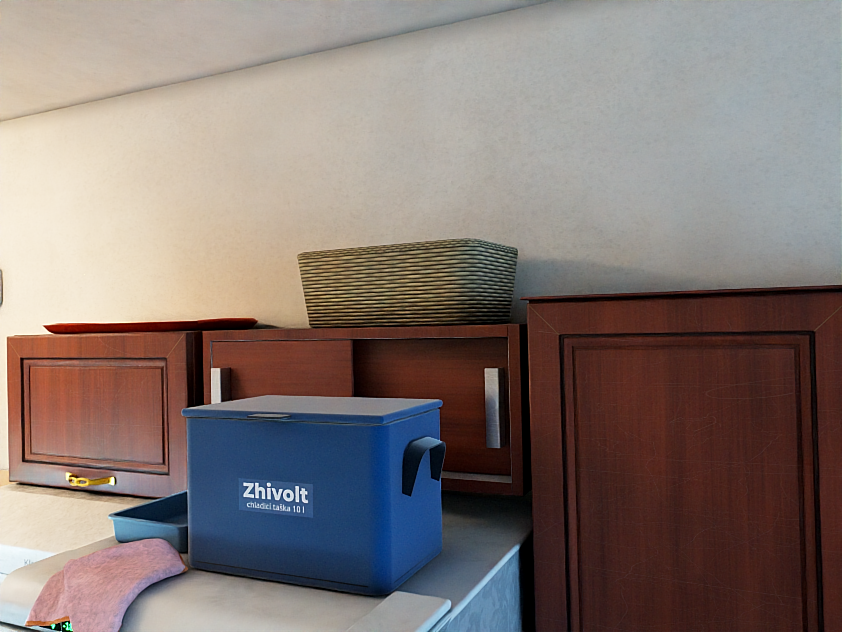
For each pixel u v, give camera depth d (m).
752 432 0.854
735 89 1.165
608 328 0.920
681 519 0.888
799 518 0.833
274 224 1.560
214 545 0.888
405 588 0.826
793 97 1.129
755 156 1.152
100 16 1.314
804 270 1.122
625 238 1.240
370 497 0.798
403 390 1.135
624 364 0.917
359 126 1.468
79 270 1.820
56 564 0.937
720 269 1.175
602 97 1.257
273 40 1.443
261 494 0.858
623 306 0.912
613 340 0.921
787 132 1.133
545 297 0.945
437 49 1.393
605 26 1.255
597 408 0.932
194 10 1.298
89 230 1.805
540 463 0.958
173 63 1.555
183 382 1.256
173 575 0.878
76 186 1.825
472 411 1.084
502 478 1.049
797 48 1.127
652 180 1.221
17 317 1.923
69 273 1.836
